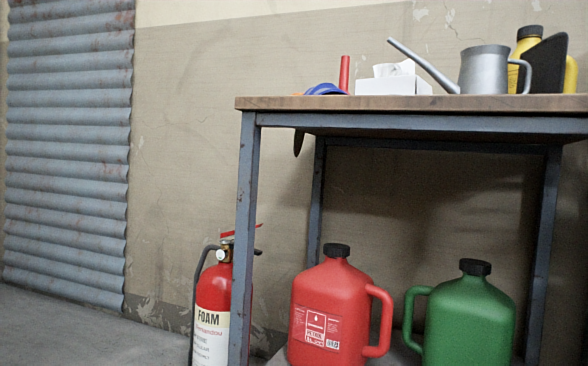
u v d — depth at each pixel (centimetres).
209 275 89.2
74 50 150.3
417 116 56.3
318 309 75.7
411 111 56.0
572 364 90.9
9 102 166.2
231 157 125.1
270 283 121.2
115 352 120.3
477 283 73.2
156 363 115.6
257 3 119.6
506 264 95.5
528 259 93.6
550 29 90.3
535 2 91.2
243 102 65.8
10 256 170.1
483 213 97.1
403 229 104.9
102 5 143.0
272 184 119.7
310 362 76.9
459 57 98.0
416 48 101.9
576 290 90.1
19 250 167.1
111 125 144.6
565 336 91.3
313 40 112.9
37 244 163.4
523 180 93.4
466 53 62.0
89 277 150.9
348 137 104.3
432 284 102.4
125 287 145.2
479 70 60.0
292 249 117.9
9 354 115.1
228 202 126.1
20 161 165.4
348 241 111.0
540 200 88.4
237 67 123.1
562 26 89.3
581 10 87.9
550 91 59.9
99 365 112.3
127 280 144.7
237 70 123.2
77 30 148.9
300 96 61.8
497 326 66.7
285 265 119.0
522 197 93.6
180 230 134.2
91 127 148.9
